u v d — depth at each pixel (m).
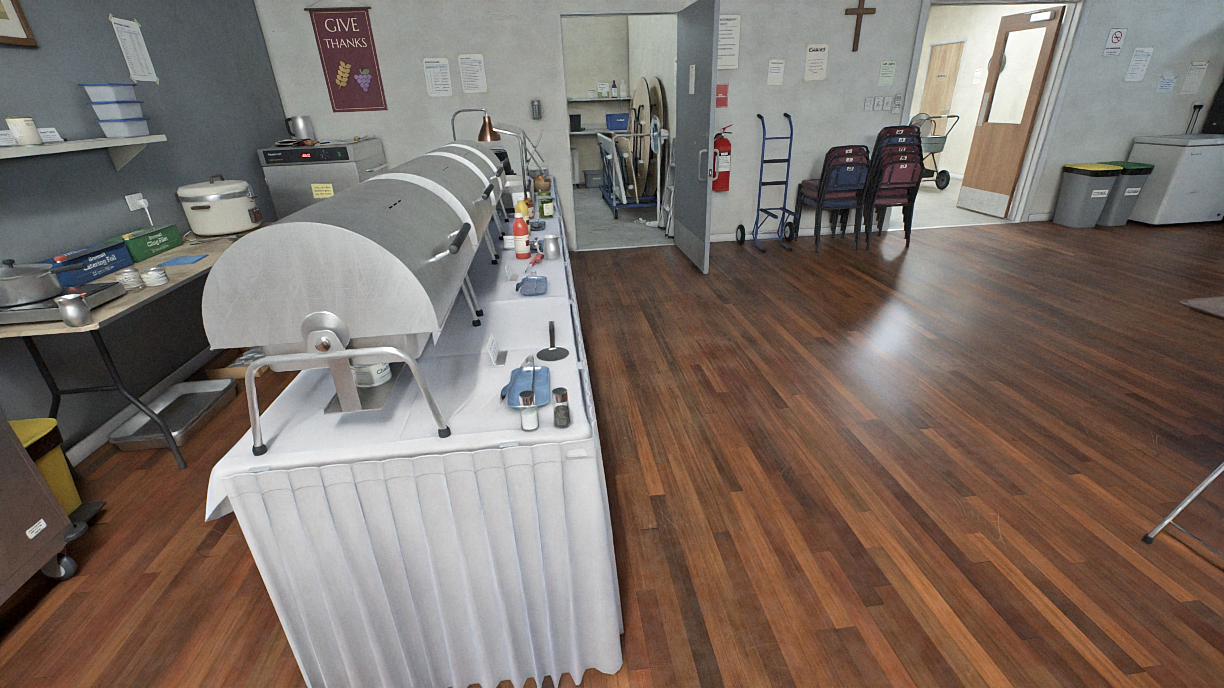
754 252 5.061
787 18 4.681
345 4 4.250
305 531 1.101
